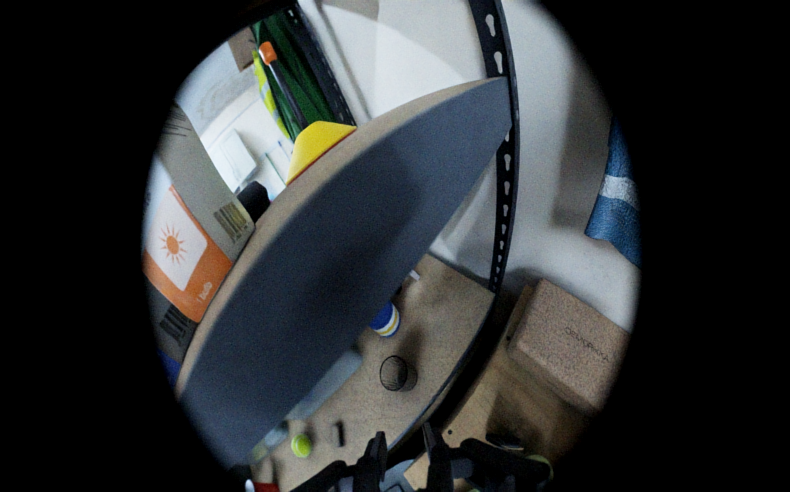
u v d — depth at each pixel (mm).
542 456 69
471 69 149
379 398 330
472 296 394
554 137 117
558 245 188
